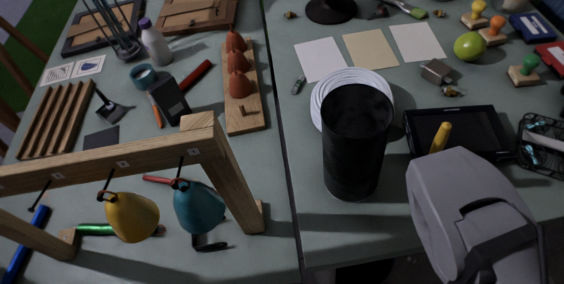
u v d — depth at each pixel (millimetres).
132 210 365
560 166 579
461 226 266
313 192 613
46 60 1481
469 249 257
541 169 580
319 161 649
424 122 635
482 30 785
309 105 735
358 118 547
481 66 745
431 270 1301
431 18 866
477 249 247
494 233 256
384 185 603
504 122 649
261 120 764
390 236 548
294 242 608
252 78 848
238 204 518
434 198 287
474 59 732
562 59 705
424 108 694
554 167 579
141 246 635
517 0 809
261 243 614
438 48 793
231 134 761
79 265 624
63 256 617
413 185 326
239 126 761
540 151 602
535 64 652
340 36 860
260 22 1013
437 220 276
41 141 825
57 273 619
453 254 261
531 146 588
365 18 894
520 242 244
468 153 321
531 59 654
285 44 866
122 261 621
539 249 238
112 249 637
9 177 357
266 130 766
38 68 2446
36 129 854
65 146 789
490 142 592
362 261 547
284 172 696
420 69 760
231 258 603
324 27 890
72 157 356
